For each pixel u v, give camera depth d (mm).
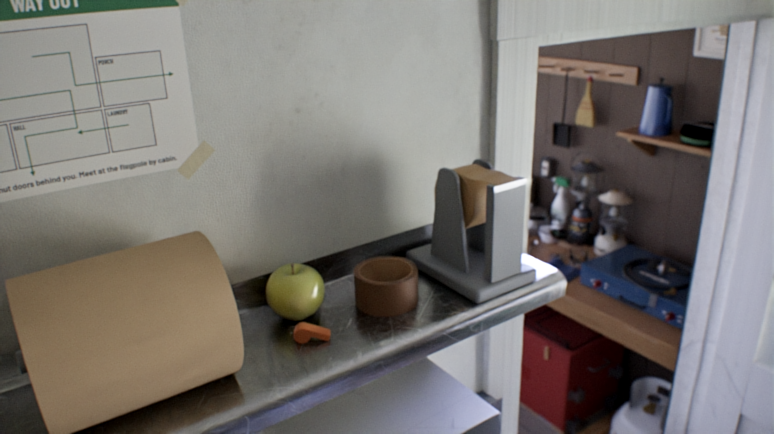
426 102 920
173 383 622
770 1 1372
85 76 651
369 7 819
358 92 848
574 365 2844
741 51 1535
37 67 622
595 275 2599
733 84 1587
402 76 881
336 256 909
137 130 698
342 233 904
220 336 628
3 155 627
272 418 678
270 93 776
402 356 765
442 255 915
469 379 1176
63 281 586
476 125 991
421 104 916
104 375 570
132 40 667
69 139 660
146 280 606
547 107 3235
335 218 889
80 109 658
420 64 893
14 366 695
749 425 1736
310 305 790
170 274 618
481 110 987
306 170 838
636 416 2575
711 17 1251
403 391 935
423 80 905
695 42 2459
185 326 607
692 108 2561
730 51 1570
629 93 2802
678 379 1961
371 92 860
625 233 3011
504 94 983
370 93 860
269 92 775
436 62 908
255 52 750
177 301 607
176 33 691
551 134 3255
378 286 801
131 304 589
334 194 876
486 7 930
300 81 794
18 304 555
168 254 637
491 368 1178
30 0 599
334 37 803
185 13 690
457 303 841
